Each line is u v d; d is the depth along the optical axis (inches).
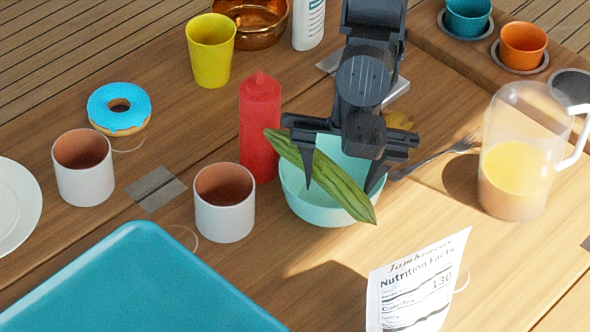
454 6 65.94
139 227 52.34
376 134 45.06
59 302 48.86
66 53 107.27
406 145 48.74
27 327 47.61
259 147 53.72
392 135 48.91
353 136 44.72
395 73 46.26
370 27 46.82
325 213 51.11
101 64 106.07
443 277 45.06
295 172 55.19
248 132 53.23
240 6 67.39
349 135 44.72
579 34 111.50
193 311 48.75
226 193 54.14
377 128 45.33
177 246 51.29
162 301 49.16
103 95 58.95
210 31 61.72
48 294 49.02
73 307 48.66
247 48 63.77
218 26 61.46
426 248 43.18
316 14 62.81
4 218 52.77
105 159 52.49
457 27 64.12
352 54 44.42
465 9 66.27
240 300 48.94
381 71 44.13
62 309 48.54
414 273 43.84
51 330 47.55
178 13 112.91
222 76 60.96
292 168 54.97
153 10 113.23
